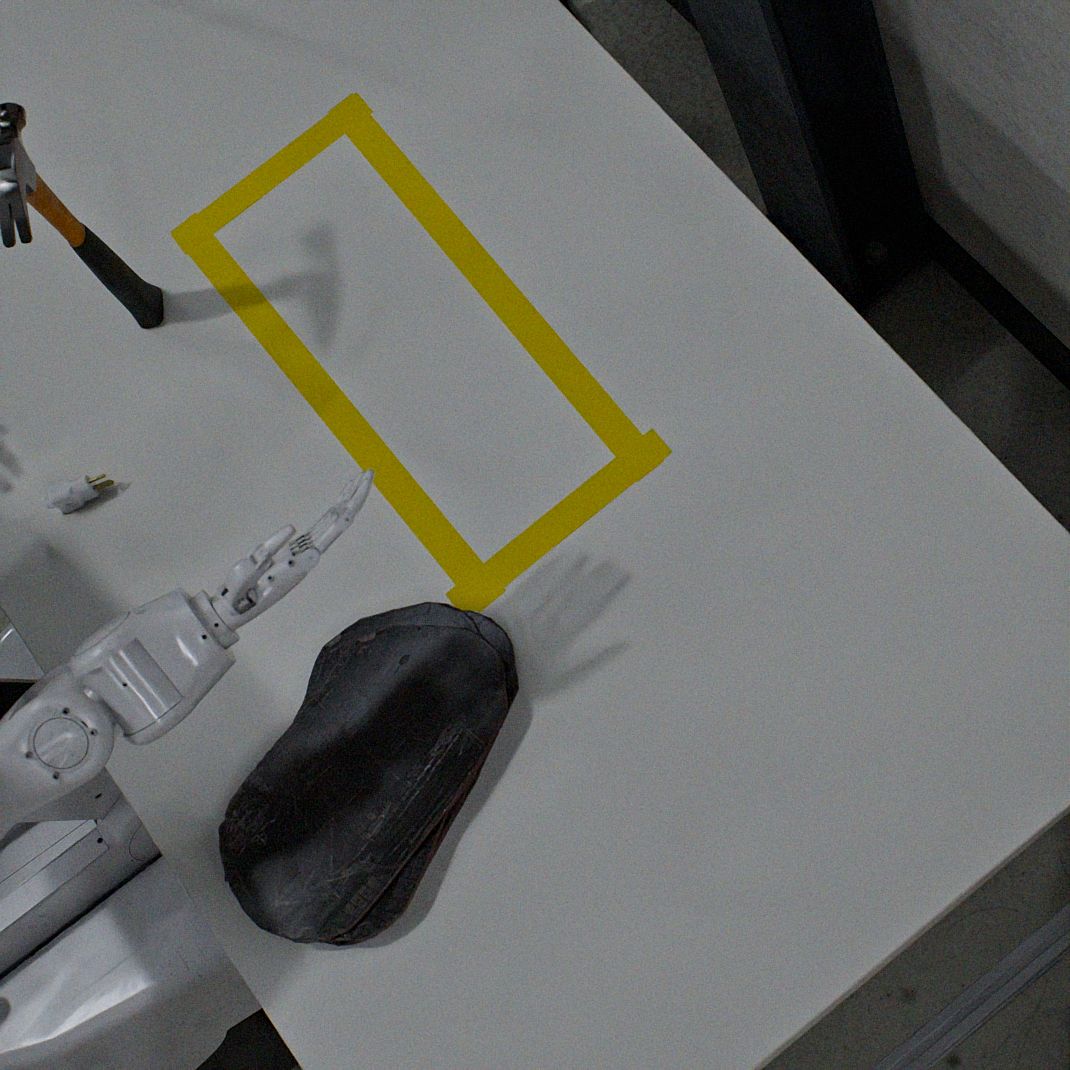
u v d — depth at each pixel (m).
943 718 2.077
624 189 2.369
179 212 2.482
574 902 2.087
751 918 2.045
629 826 2.103
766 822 2.076
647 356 2.287
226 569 2.300
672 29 3.344
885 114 2.799
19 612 2.334
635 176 2.372
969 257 2.982
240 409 2.369
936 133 2.729
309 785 2.160
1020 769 2.043
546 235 2.368
